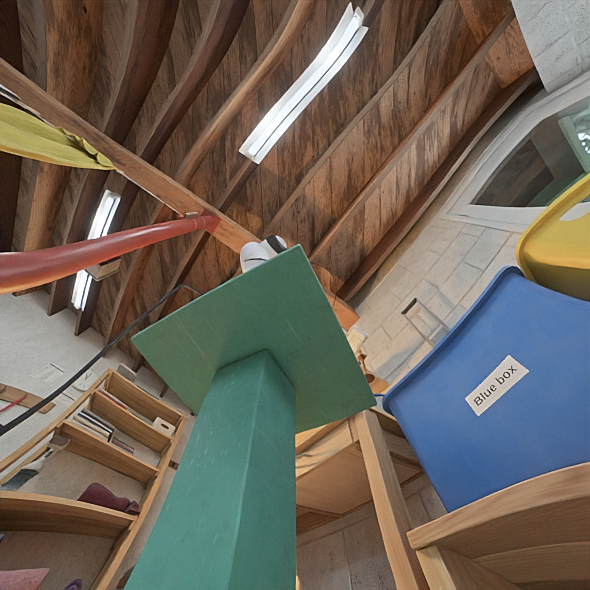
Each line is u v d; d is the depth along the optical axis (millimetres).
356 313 1832
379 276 1895
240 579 114
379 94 1287
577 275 351
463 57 1353
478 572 275
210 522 141
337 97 1496
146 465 1358
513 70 1324
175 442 1674
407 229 1663
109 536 1167
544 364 303
